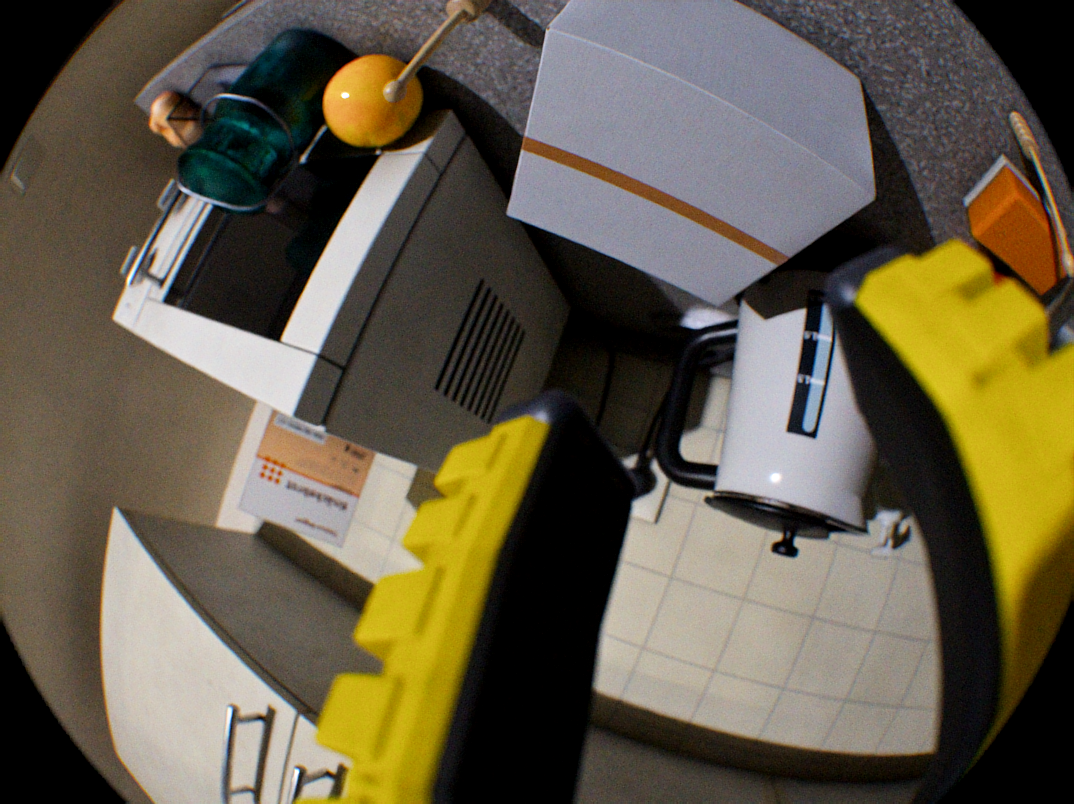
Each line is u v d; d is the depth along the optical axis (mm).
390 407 370
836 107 168
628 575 602
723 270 268
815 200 181
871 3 125
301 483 500
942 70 131
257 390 302
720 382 640
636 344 680
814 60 174
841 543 521
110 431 613
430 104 352
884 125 201
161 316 395
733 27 167
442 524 57
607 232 278
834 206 178
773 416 327
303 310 309
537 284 540
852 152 164
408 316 362
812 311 323
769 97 160
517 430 65
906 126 190
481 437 515
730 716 495
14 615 319
